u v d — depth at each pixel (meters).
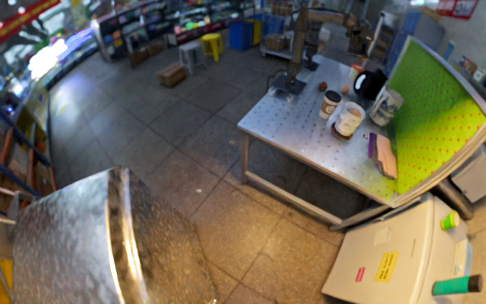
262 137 0.777
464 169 0.337
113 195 0.347
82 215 0.272
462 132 0.255
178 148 1.586
